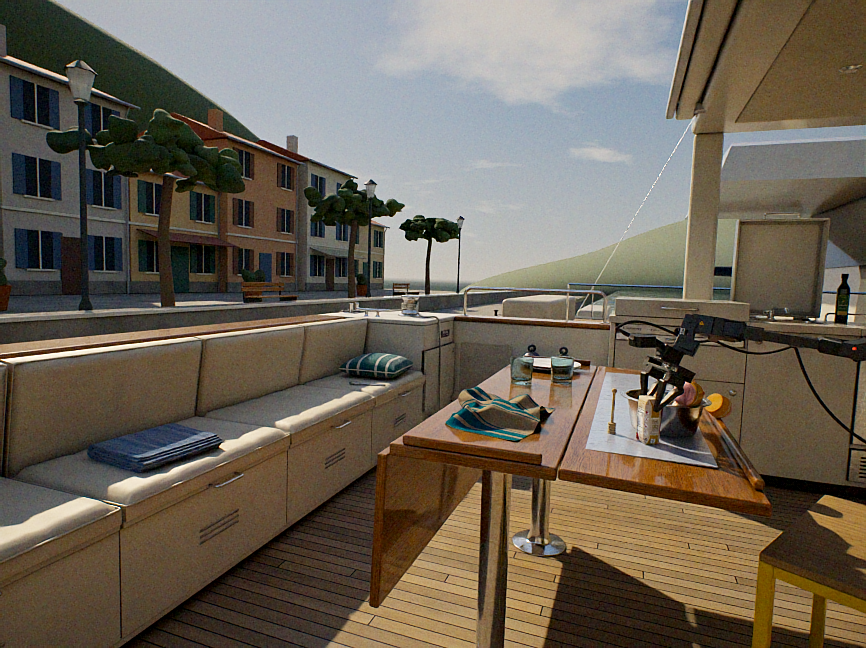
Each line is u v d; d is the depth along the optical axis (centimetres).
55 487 152.8
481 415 130.4
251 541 195.3
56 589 127.7
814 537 108.7
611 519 243.7
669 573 199.5
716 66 253.5
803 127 332.3
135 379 193.3
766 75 251.0
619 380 199.7
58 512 132.2
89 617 136.2
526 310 619.9
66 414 171.1
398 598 178.7
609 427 128.2
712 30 220.9
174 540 161.1
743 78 257.7
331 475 247.0
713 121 325.9
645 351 303.5
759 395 284.8
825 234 318.7
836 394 272.5
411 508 133.7
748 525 241.9
